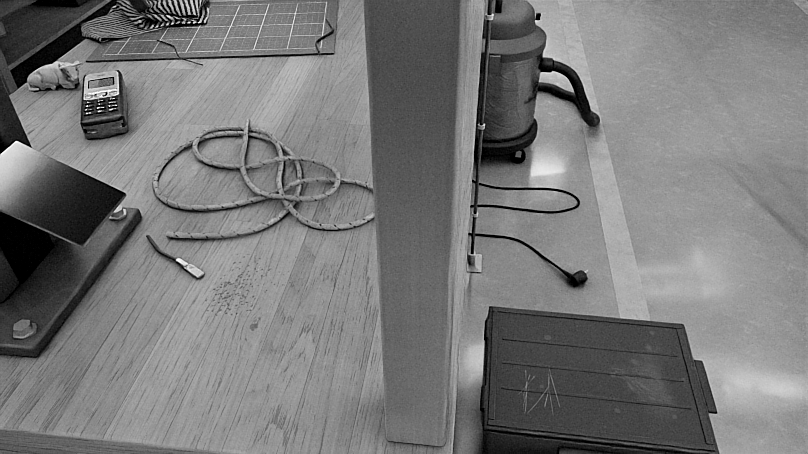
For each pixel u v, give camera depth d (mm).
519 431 1087
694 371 1183
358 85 845
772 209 2070
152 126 763
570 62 2996
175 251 579
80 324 509
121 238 584
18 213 468
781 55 3033
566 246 1935
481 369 1567
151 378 465
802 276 1818
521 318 1294
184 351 485
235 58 920
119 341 494
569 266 1863
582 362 1203
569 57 3041
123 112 748
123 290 539
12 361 479
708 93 2728
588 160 2317
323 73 876
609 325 1276
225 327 504
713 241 1945
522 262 1879
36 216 474
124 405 447
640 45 3147
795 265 1855
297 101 811
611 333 1259
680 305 1732
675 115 2578
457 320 507
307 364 474
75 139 741
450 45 245
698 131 2474
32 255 539
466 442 1407
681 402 1129
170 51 935
